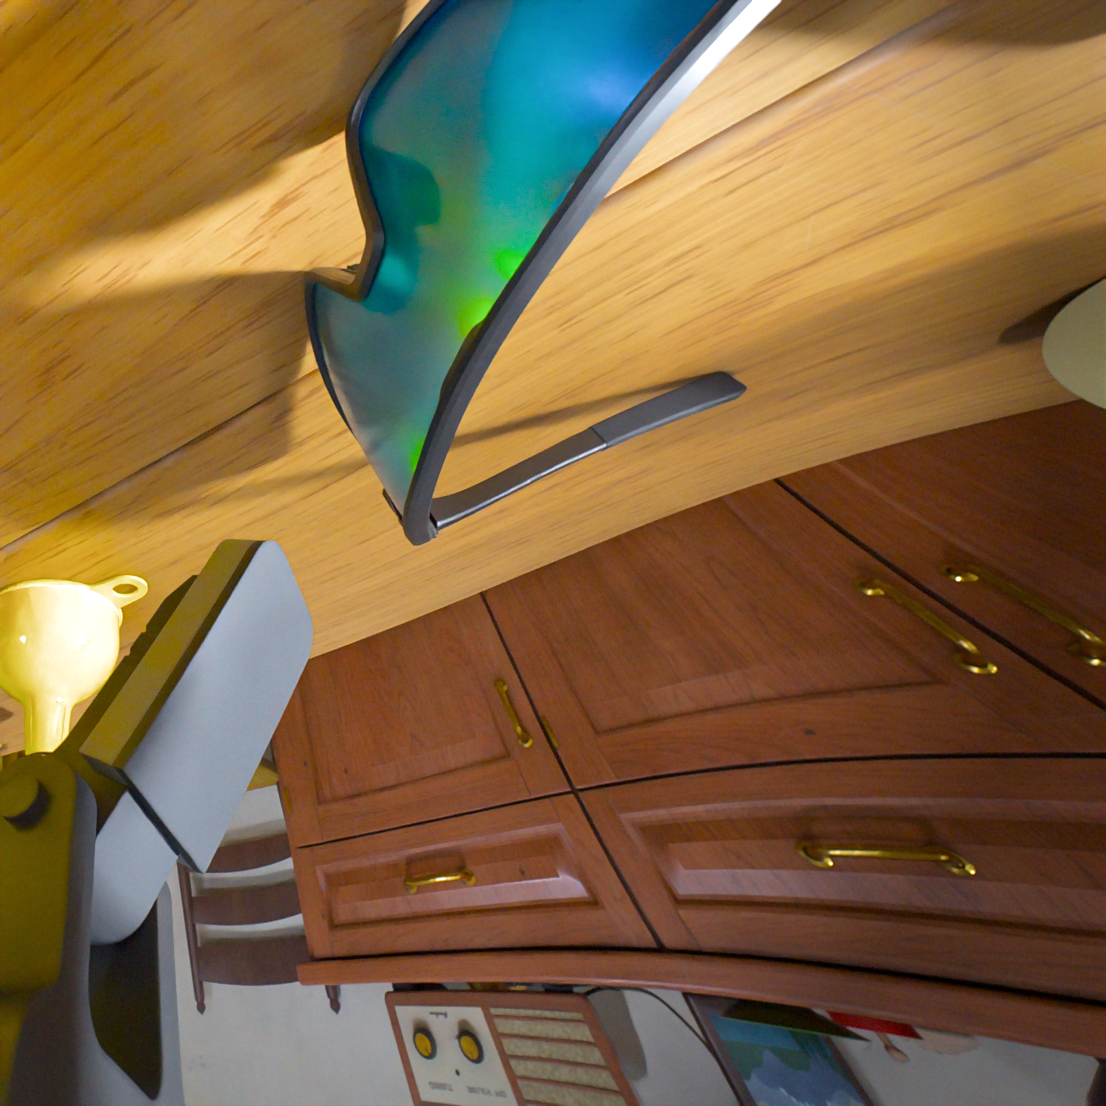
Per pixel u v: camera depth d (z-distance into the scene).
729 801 0.756
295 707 1.241
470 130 0.085
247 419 0.177
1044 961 0.619
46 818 0.055
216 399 0.171
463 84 0.088
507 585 1.091
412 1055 0.907
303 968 0.938
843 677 0.761
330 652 1.263
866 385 0.172
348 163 0.114
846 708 0.743
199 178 0.128
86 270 0.143
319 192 0.130
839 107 0.117
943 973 0.637
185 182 0.129
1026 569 0.737
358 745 1.110
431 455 0.100
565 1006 0.858
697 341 0.159
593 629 0.954
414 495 0.110
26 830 0.054
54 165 0.125
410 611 0.261
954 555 0.763
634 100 0.064
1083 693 0.682
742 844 0.734
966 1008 0.618
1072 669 0.685
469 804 0.932
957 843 0.665
